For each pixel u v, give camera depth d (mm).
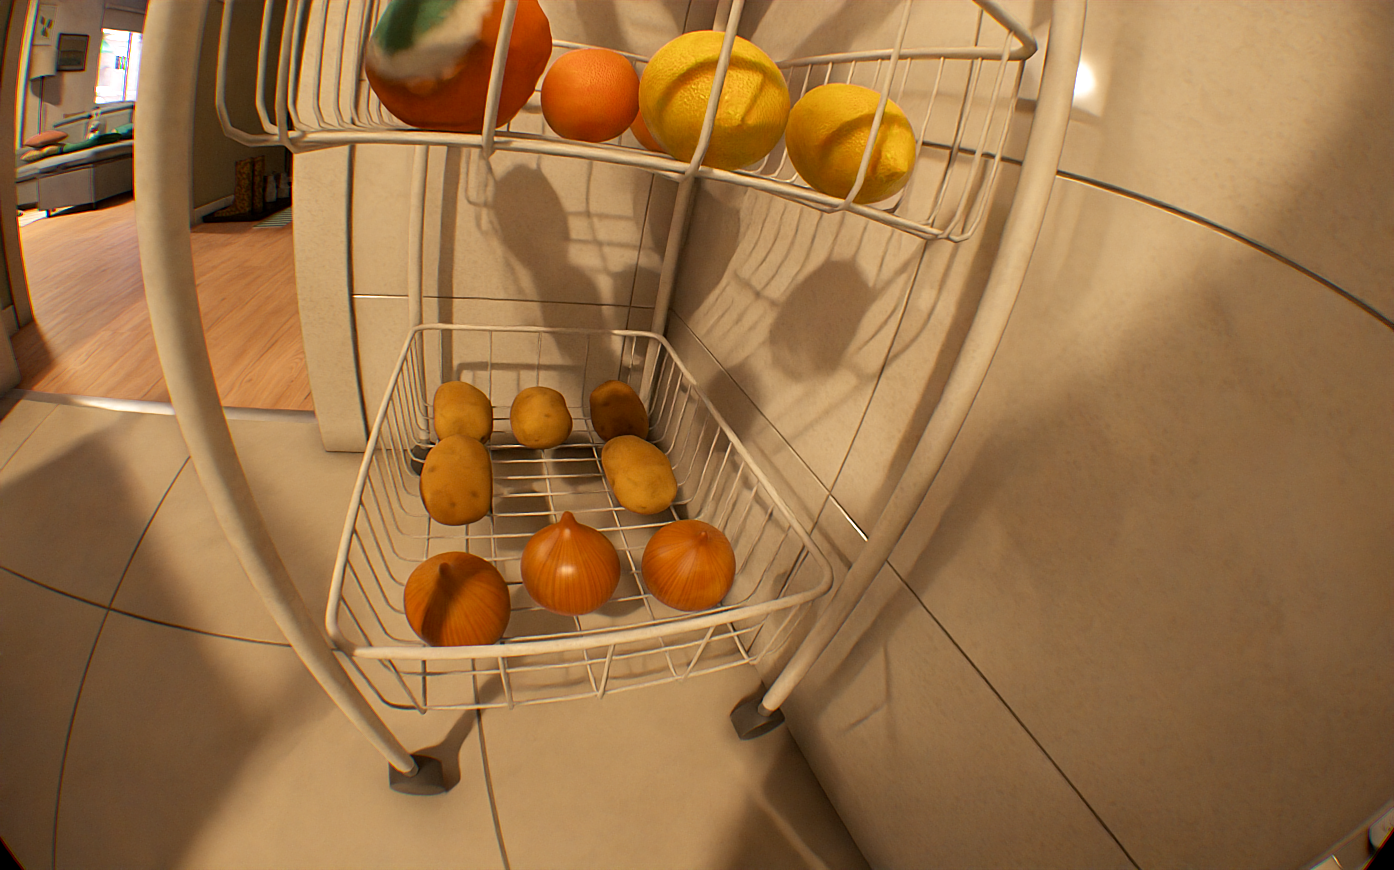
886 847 210
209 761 140
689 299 581
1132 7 113
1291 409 74
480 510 351
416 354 464
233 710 194
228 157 1426
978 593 207
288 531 389
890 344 285
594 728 320
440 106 128
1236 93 81
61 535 178
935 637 228
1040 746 146
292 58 103
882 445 287
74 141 1334
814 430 353
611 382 533
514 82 138
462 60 118
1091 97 148
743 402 455
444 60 117
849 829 248
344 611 339
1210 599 93
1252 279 90
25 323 347
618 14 435
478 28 115
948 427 199
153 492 323
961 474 229
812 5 341
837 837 244
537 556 292
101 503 255
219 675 212
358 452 543
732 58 142
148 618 204
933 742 208
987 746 174
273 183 1584
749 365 446
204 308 735
